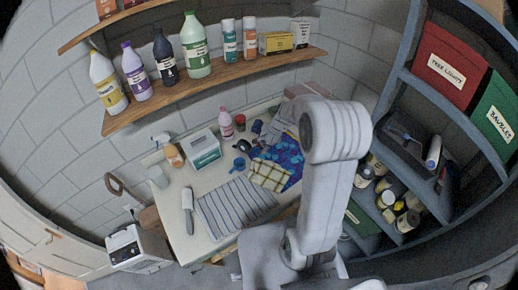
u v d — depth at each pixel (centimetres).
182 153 93.5
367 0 58.7
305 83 114.1
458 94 27.8
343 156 23.1
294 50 79.8
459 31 27.3
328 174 24.3
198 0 50.1
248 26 58.1
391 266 63.0
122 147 69.3
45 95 26.7
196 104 84.3
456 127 49.0
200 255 58.6
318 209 26.9
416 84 37.3
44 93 25.8
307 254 32.8
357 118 21.7
